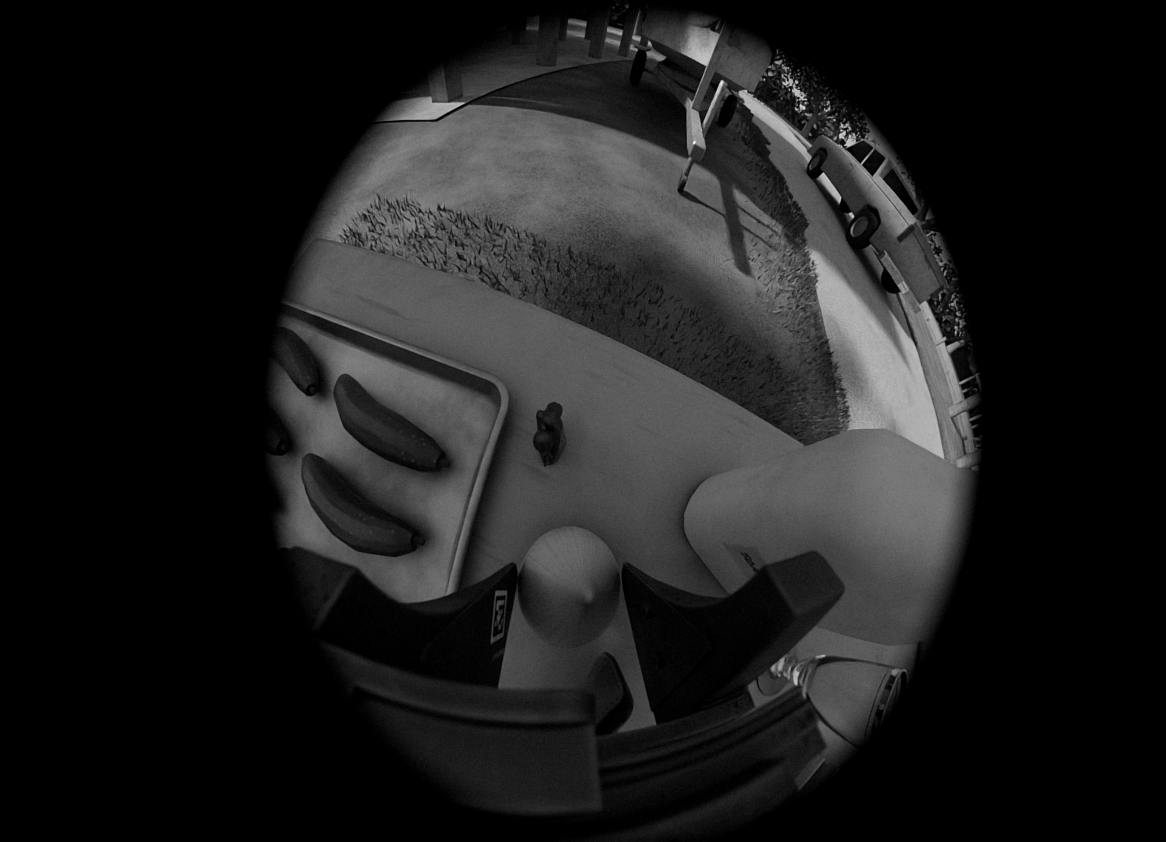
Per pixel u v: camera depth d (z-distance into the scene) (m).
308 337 0.134
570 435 0.190
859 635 0.075
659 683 0.076
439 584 0.134
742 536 0.123
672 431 0.215
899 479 0.057
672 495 0.199
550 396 0.194
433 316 0.182
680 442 0.214
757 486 0.124
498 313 0.200
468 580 0.142
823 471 0.085
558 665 0.142
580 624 0.108
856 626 0.074
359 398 0.122
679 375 0.236
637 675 0.153
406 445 0.128
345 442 0.133
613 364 0.217
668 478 0.202
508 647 0.137
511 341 0.196
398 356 0.158
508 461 0.172
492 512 0.159
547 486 0.175
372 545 0.106
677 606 0.071
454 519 0.149
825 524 0.075
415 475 0.147
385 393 0.153
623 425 0.204
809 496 0.086
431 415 0.161
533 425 0.184
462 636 0.055
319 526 0.110
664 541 0.187
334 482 0.107
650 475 0.199
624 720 0.085
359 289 0.164
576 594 0.106
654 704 0.079
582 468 0.186
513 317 0.203
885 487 0.059
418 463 0.132
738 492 0.138
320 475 0.101
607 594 0.120
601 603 0.115
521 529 0.162
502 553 0.154
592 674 0.131
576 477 0.183
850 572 0.067
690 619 0.062
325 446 0.125
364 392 0.130
